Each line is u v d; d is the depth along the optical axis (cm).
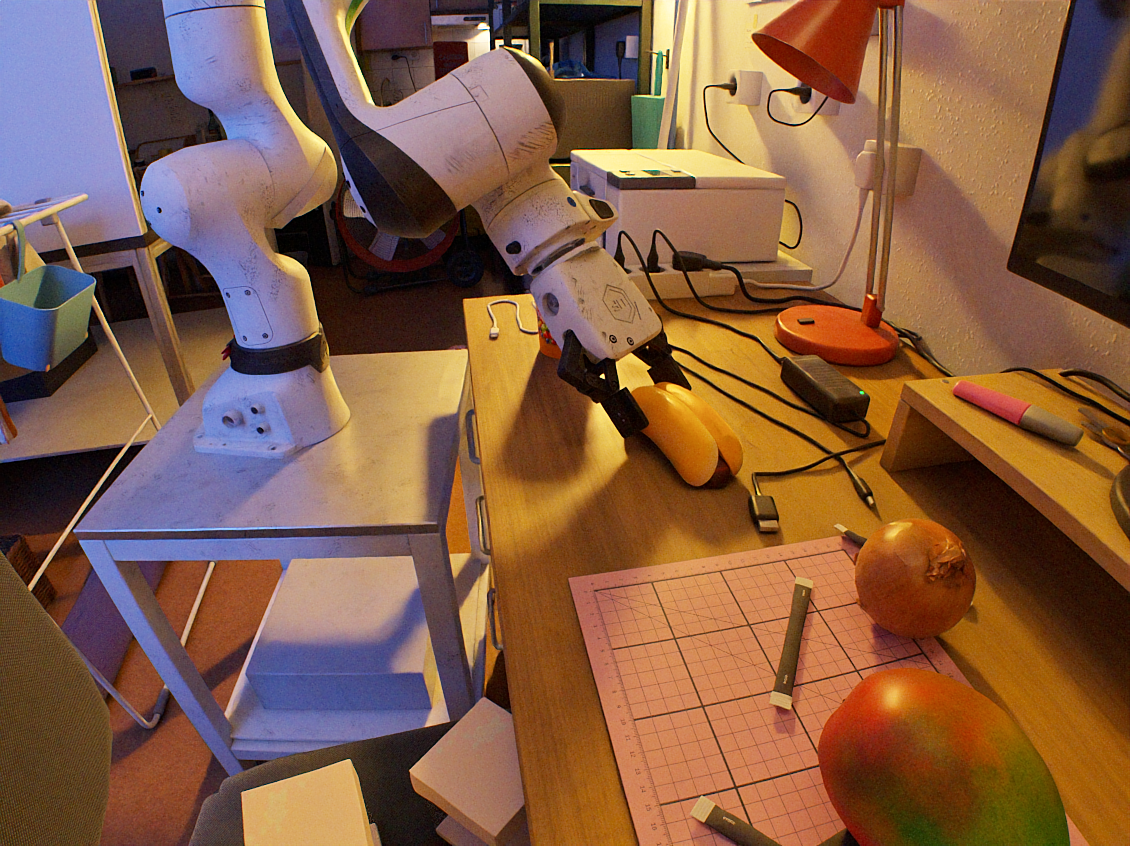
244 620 130.7
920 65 70.1
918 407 47.0
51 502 166.1
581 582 40.8
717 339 77.2
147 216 57.8
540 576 41.7
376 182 41.7
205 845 45.5
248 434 78.3
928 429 50.0
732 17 117.2
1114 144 31.6
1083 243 35.5
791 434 57.4
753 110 116.0
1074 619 36.5
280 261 69.0
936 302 75.6
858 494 49.3
